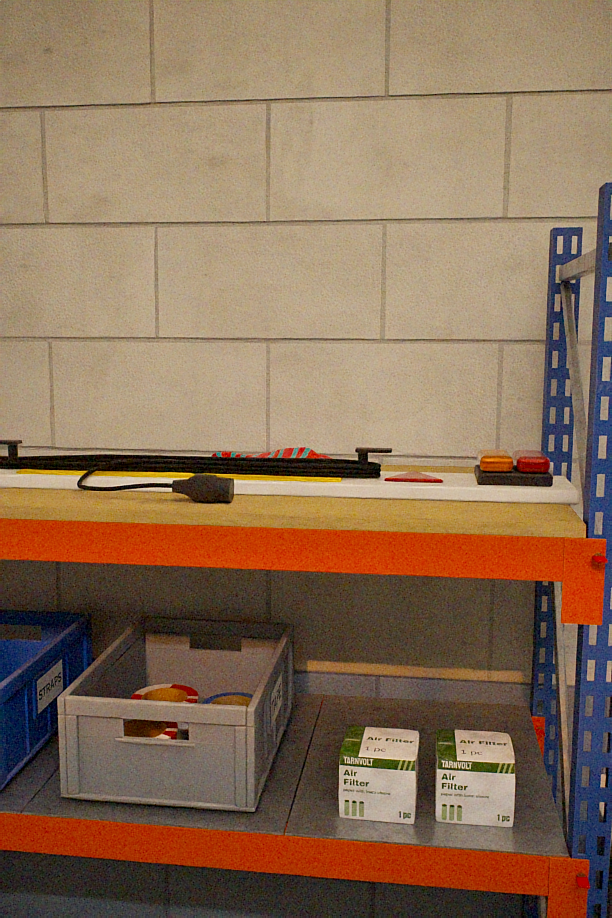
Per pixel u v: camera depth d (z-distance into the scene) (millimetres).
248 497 1356
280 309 1757
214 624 1703
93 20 1730
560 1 1614
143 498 1343
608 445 1154
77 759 1351
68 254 1800
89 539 1267
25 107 1774
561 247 1671
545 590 1662
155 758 1340
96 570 1884
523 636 1780
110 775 1354
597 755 1212
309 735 1603
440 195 1688
